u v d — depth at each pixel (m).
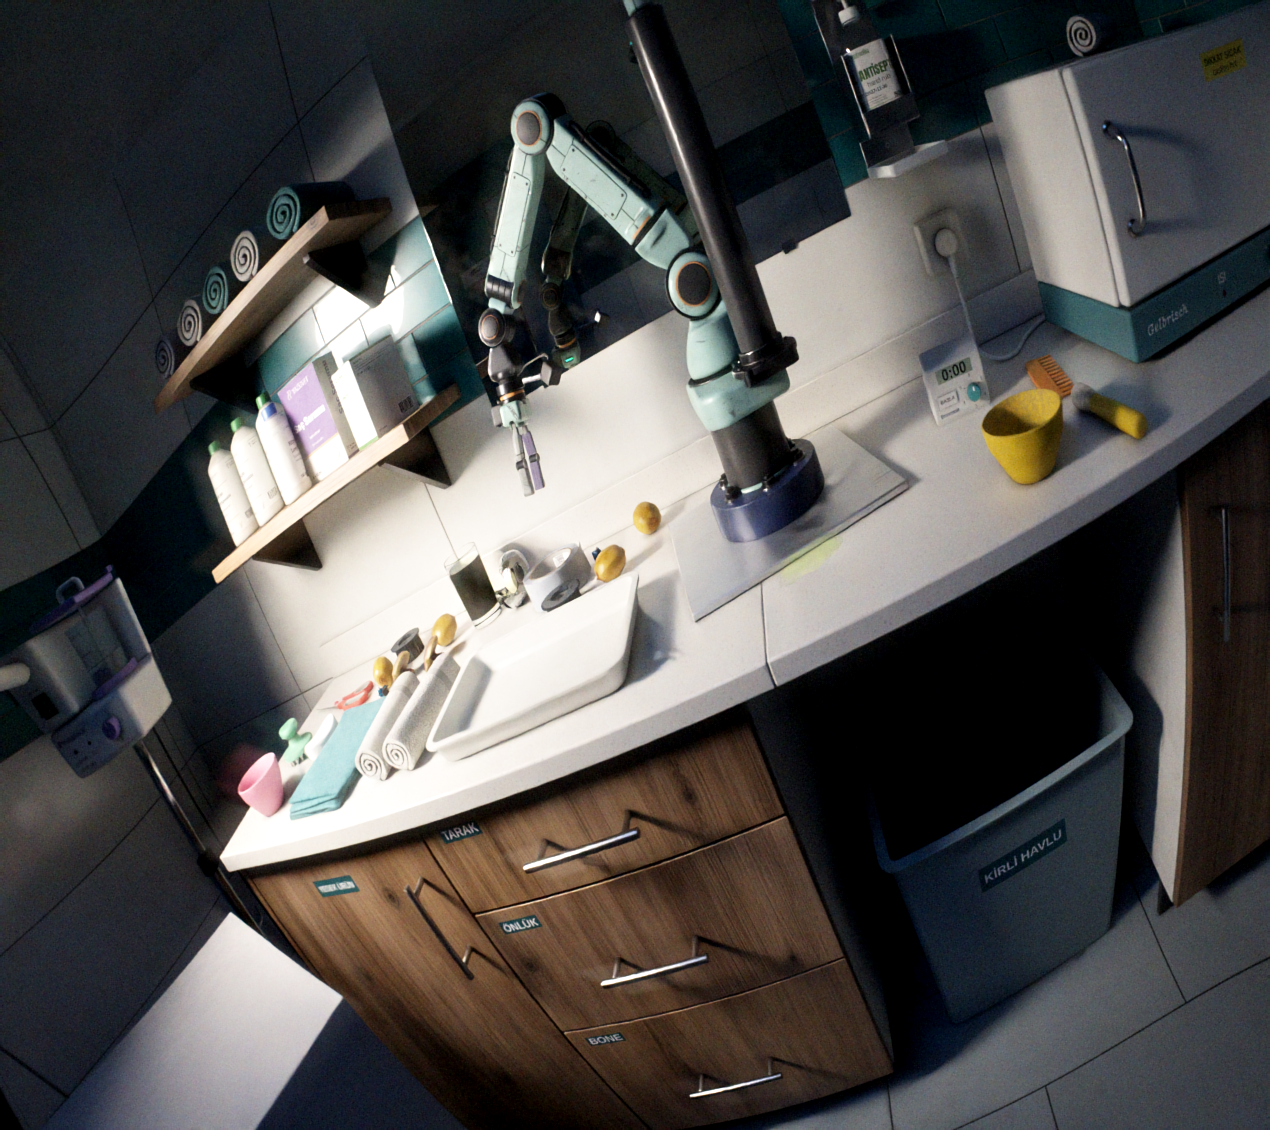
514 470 1.281
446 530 1.318
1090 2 1.000
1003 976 1.049
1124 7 0.993
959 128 1.094
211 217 1.143
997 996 1.071
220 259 1.169
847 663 1.357
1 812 1.017
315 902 0.919
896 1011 1.196
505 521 1.309
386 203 1.132
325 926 0.936
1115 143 0.717
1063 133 0.776
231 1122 0.477
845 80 1.026
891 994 1.236
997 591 1.309
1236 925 0.866
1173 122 0.703
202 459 1.294
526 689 0.929
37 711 0.905
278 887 0.921
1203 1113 0.710
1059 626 1.134
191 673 1.468
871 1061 0.974
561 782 0.808
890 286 1.174
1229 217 0.732
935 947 0.997
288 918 0.945
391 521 1.317
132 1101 0.556
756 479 0.967
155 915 1.208
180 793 1.411
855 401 1.219
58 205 1.126
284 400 1.089
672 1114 1.035
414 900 0.832
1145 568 0.870
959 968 1.024
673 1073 0.986
